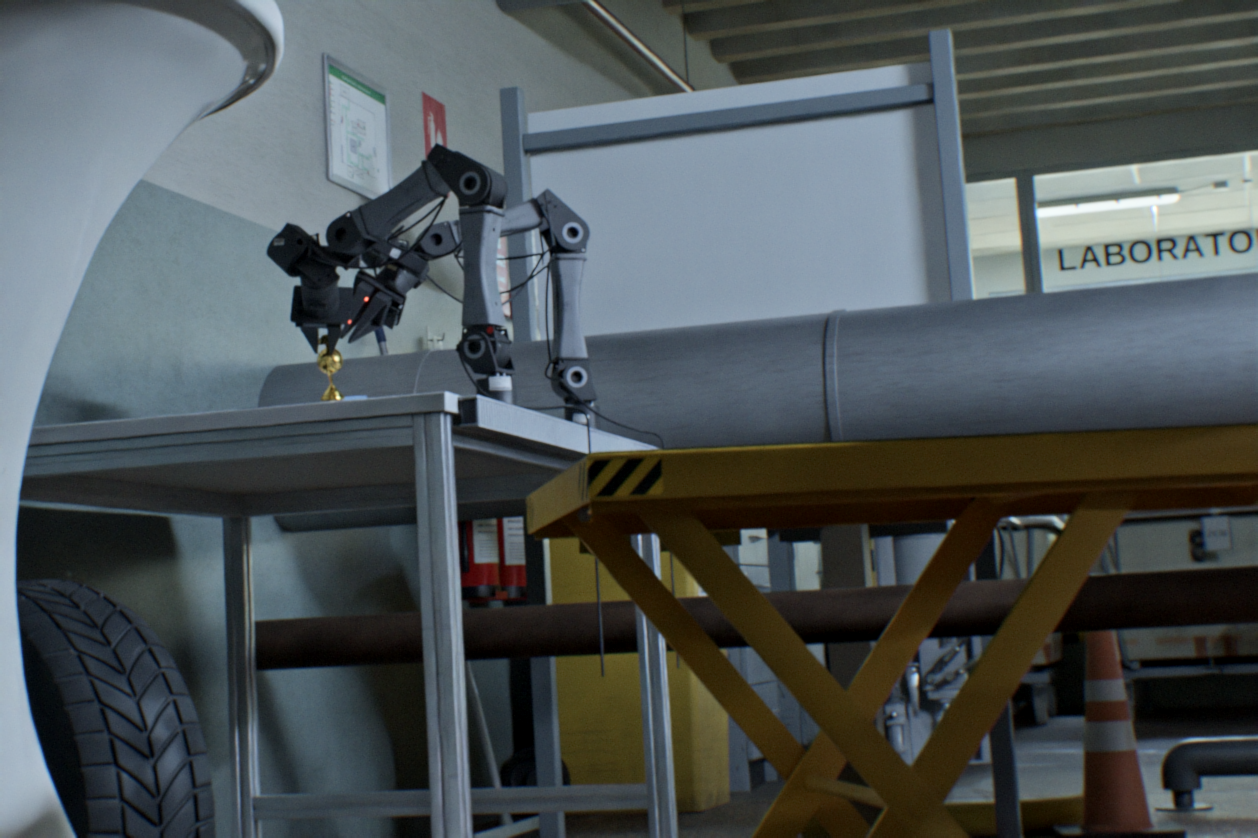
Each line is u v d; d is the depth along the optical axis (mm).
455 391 5043
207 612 4852
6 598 2039
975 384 4643
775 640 1727
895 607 4485
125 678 2726
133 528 4570
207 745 4788
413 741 5936
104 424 3314
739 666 7192
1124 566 10444
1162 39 10671
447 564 3127
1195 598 4297
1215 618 4299
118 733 2661
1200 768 5692
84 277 4480
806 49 10393
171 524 4732
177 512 4361
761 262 5392
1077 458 1724
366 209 3711
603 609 4700
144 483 4173
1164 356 4527
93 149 2017
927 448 1718
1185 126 12072
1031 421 4617
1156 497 2164
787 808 2062
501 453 3412
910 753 8043
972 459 1719
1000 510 2120
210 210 5072
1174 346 4526
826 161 5372
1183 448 1731
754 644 1725
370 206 3708
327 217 5733
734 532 5442
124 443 3310
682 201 5478
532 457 3570
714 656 2089
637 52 8625
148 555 4620
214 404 4990
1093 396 4568
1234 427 1737
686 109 5506
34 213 1985
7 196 1952
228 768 4873
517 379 5006
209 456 3264
